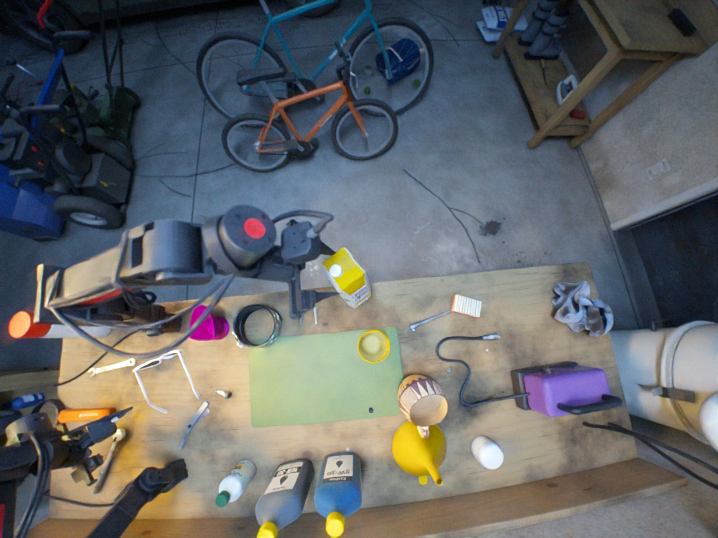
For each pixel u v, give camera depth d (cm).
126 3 194.5
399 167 186.3
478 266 168.3
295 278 36.5
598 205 179.5
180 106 203.2
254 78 120.5
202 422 65.3
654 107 135.9
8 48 230.7
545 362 68.5
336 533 39.7
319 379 67.6
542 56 182.9
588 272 74.6
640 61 138.4
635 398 71.6
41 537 51.6
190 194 182.4
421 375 62.5
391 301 72.9
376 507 59.9
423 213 177.4
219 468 62.6
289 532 53.6
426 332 70.8
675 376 59.9
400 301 72.8
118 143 164.8
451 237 173.2
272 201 180.2
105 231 176.1
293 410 65.8
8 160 112.8
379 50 217.0
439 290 73.5
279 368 68.3
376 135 193.3
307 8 126.8
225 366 68.8
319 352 69.3
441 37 221.9
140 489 49.4
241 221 26.2
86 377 67.8
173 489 61.2
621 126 157.6
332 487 48.0
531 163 187.9
